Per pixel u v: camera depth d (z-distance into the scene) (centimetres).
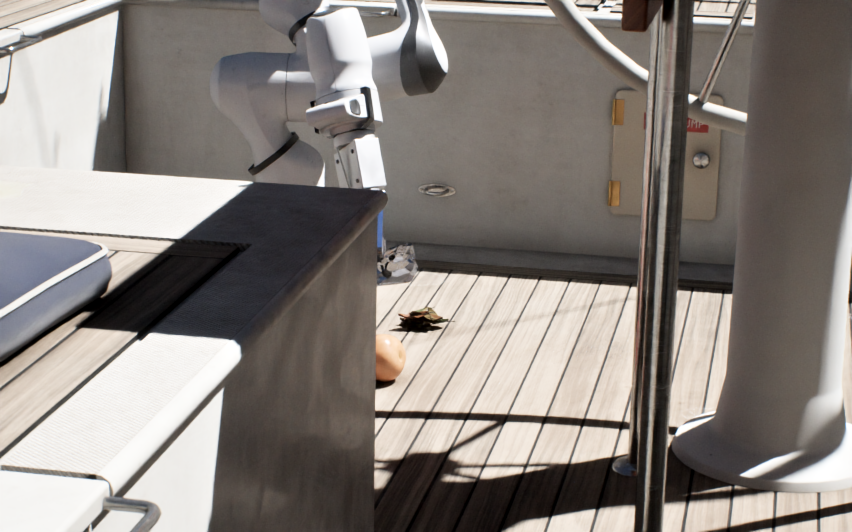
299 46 288.7
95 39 317.1
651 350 152.3
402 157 325.7
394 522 210.9
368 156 252.6
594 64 314.4
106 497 111.5
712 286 306.0
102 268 145.8
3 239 144.7
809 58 213.5
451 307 291.8
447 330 280.3
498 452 232.3
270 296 149.8
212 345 137.4
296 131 328.4
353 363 181.0
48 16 297.5
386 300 294.8
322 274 165.9
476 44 317.5
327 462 173.3
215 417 136.9
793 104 215.4
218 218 173.9
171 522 128.5
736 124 242.7
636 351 223.1
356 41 255.4
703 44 309.7
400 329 280.4
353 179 254.0
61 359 133.7
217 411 137.3
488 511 214.4
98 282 144.9
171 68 329.8
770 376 224.7
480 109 320.5
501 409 247.4
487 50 317.4
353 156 253.1
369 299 186.0
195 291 152.8
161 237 166.9
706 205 316.3
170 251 162.4
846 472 224.1
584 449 233.9
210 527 137.8
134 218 173.3
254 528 149.8
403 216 328.7
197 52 328.0
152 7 327.4
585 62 314.6
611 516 213.7
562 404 249.7
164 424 122.5
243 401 143.9
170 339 138.5
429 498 217.8
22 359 133.5
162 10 327.2
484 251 324.6
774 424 225.4
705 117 243.3
